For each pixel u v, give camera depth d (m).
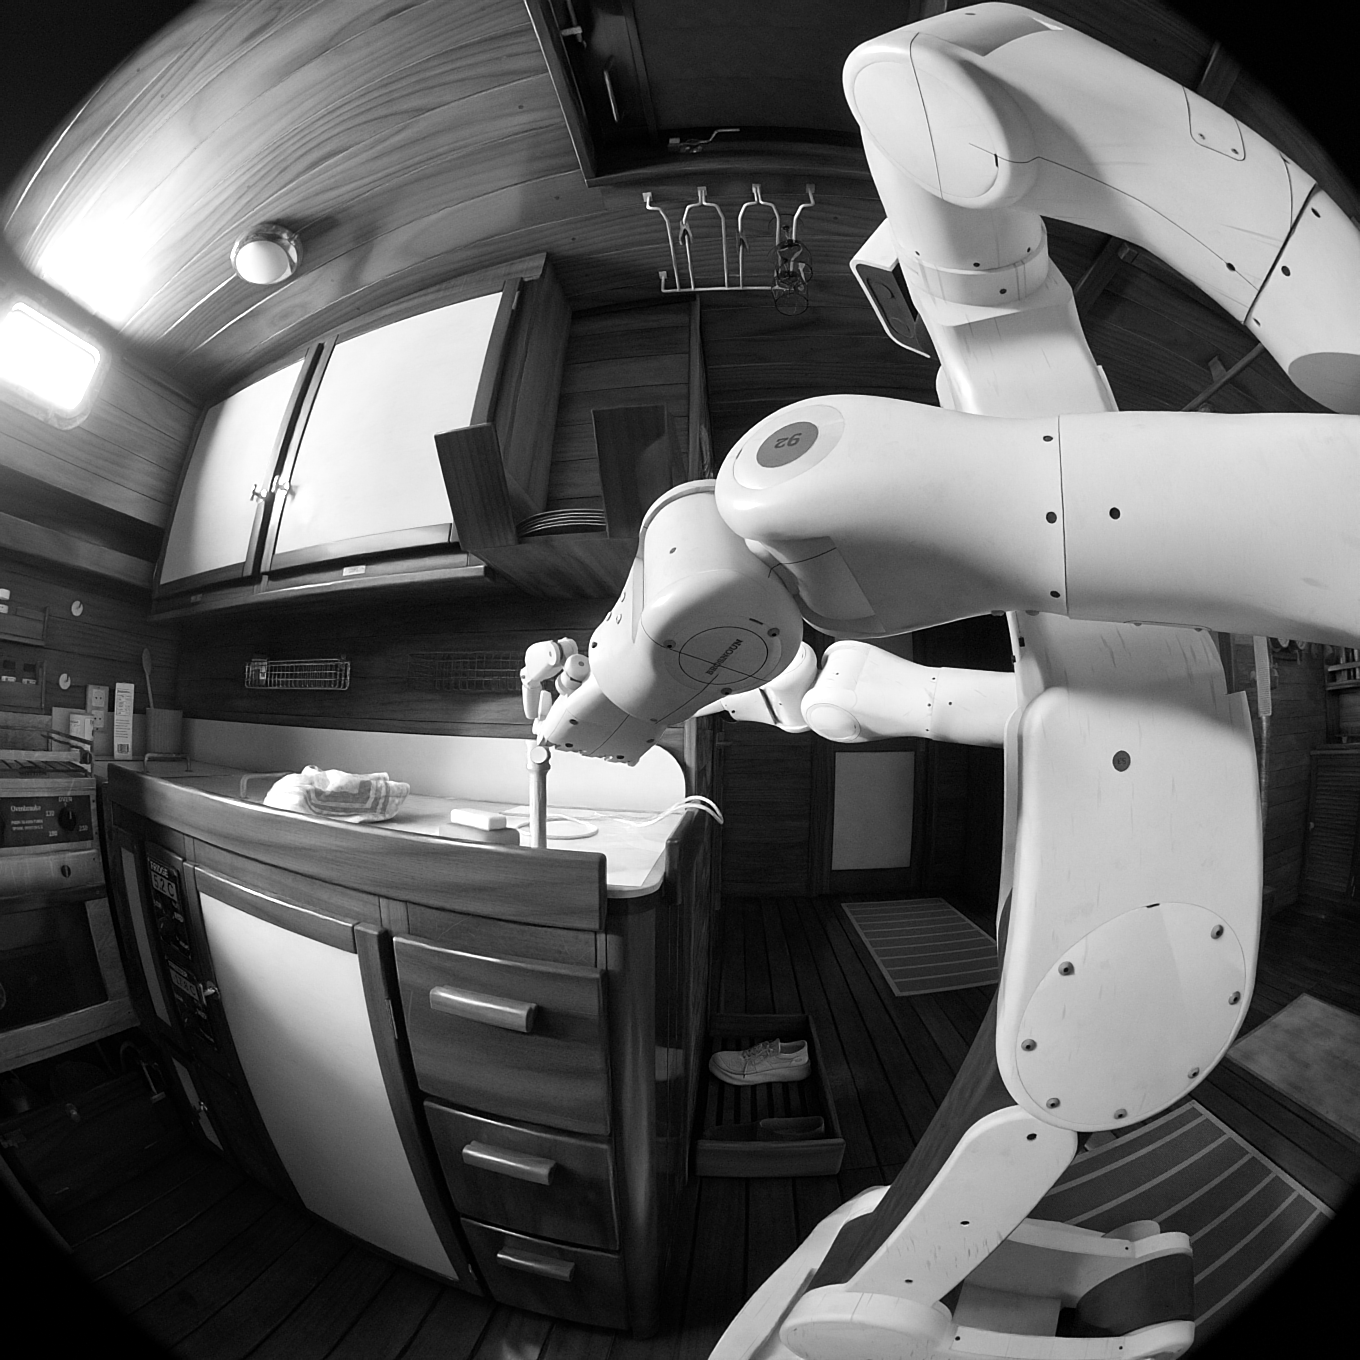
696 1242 0.627
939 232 0.176
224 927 0.463
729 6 0.279
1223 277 0.063
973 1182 0.192
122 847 0.501
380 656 0.981
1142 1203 0.355
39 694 0.518
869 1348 0.148
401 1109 0.413
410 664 0.880
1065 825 0.187
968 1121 0.215
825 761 3.181
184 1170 0.369
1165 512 0.102
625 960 0.429
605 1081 0.398
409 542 0.741
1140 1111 0.128
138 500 0.762
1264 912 0.827
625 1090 0.415
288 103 0.240
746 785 3.195
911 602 0.198
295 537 0.782
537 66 0.353
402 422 0.774
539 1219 0.383
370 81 0.279
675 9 0.289
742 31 0.337
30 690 0.489
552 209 0.690
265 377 0.856
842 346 1.157
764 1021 1.461
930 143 0.110
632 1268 0.383
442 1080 0.412
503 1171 0.365
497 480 0.584
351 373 0.809
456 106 0.398
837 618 0.245
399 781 0.937
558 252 0.810
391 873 0.433
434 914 0.448
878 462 0.165
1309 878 1.131
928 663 3.127
